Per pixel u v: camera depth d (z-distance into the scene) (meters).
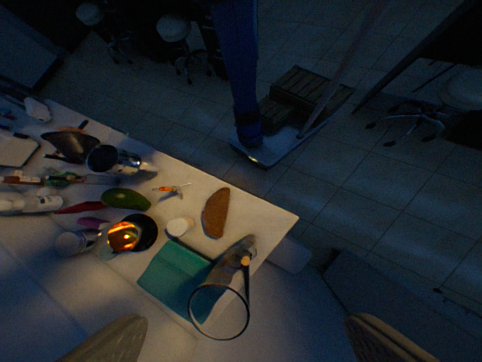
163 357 0.243
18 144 0.433
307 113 0.852
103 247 0.368
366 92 1.167
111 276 0.334
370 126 1.075
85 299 0.271
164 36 1.113
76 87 1.887
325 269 0.985
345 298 0.704
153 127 1.531
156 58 1.566
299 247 0.714
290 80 0.819
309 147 1.183
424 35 1.152
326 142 1.163
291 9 1.437
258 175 1.227
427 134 1.037
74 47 2.015
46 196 0.384
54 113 0.494
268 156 0.961
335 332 0.503
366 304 0.611
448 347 0.383
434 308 0.450
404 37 1.179
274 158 0.951
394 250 0.964
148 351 0.242
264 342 0.357
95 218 0.381
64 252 0.323
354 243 1.014
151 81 1.646
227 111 1.388
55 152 0.455
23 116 0.640
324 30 1.329
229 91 1.421
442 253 0.915
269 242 0.294
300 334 0.428
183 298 0.269
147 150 0.392
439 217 0.947
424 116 0.892
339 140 1.147
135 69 1.728
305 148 1.188
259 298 0.498
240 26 0.222
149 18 1.199
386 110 1.116
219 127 1.376
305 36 1.357
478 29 0.674
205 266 0.273
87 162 0.304
